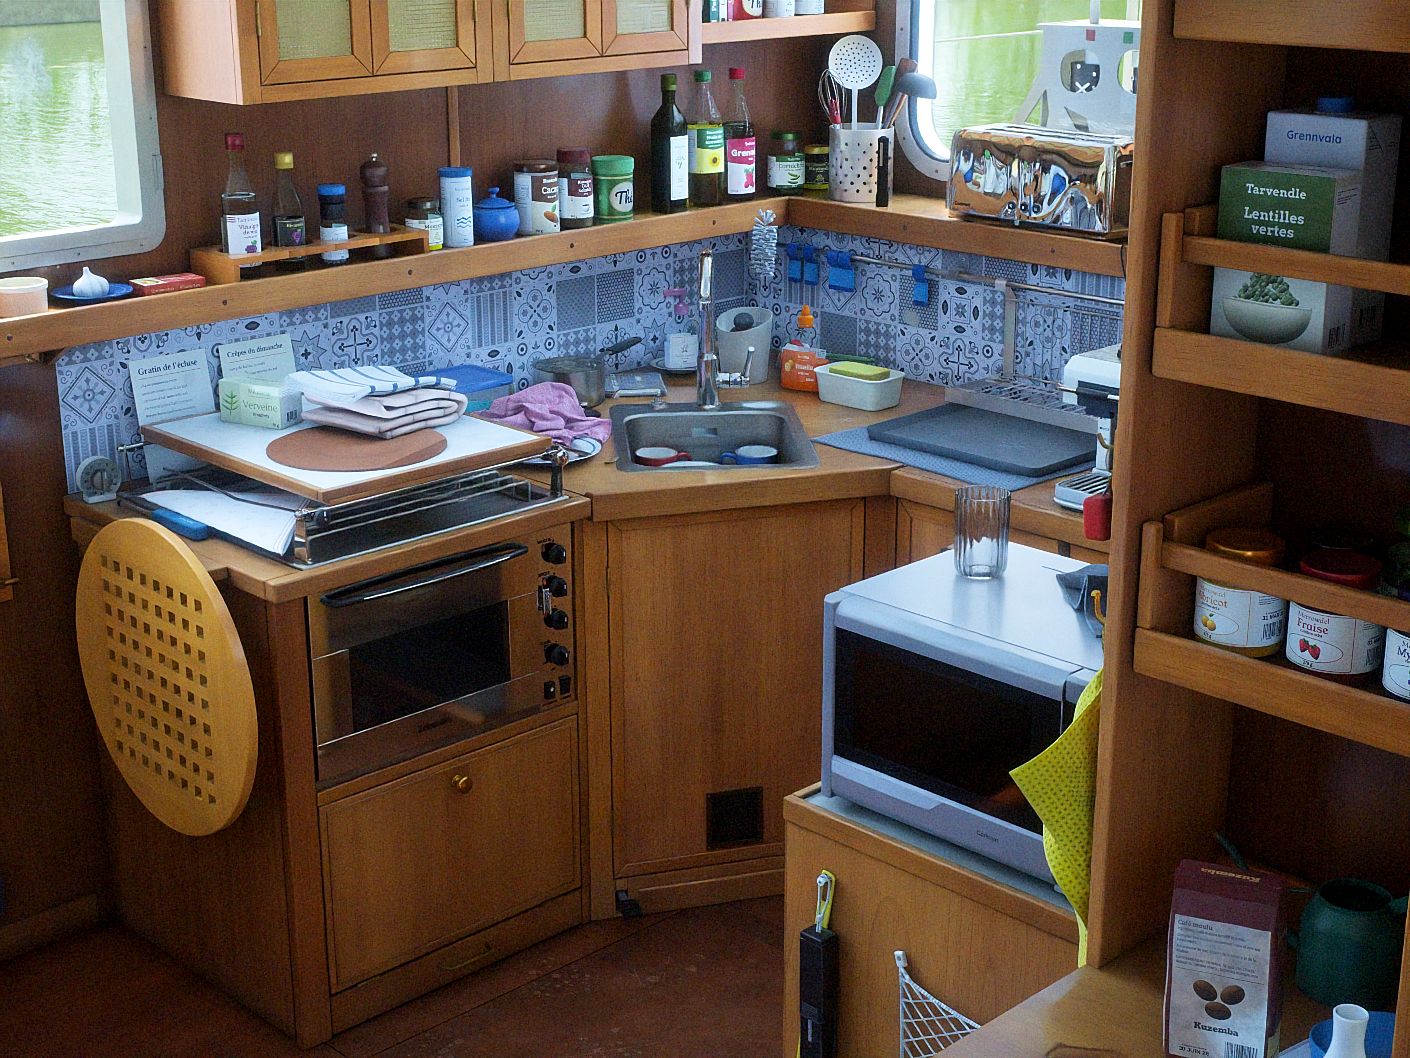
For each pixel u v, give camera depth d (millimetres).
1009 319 4036
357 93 3441
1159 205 1667
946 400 3970
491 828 3496
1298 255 1597
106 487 3421
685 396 4123
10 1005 3451
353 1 3397
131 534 3191
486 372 3952
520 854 3557
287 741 3157
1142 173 1649
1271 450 1852
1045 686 2201
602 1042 3337
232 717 3084
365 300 3833
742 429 4004
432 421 3460
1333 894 1849
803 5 4370
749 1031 3368
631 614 3576
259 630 3146
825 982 2481
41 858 3605
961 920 2334
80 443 3487
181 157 3506
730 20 4168
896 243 4206
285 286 3517
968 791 2319
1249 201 1652
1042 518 3391
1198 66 1664
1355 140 1654
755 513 3586
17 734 3521
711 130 4211
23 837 3571
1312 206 1616
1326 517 1826
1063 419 3780
